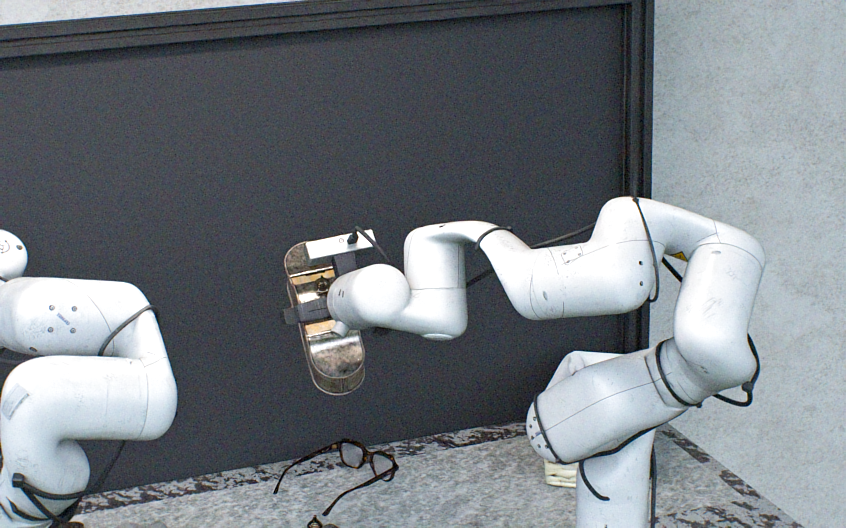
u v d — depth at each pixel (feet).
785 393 9.889
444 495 8.039
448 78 8.183
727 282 5.814
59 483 5.199
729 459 9.894
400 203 8.292
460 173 8.358
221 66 7.765
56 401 5.067
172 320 8.052
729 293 5.791
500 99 8.315
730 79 9.127
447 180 8.345
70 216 7.725
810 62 9.267
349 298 6.305
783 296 9.676
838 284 9.783
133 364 5.255
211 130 7.840
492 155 8.391
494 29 8.192
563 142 8.510
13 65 7.431
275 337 8.269
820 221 9.608
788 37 9.172
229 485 8.229
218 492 8.150
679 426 9.700
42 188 7.640
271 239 8.108
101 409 5.137
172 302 8.025
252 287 8.147
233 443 8.360
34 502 5.183
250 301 8.165
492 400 8.816
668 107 9.048
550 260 5.975
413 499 8.006
